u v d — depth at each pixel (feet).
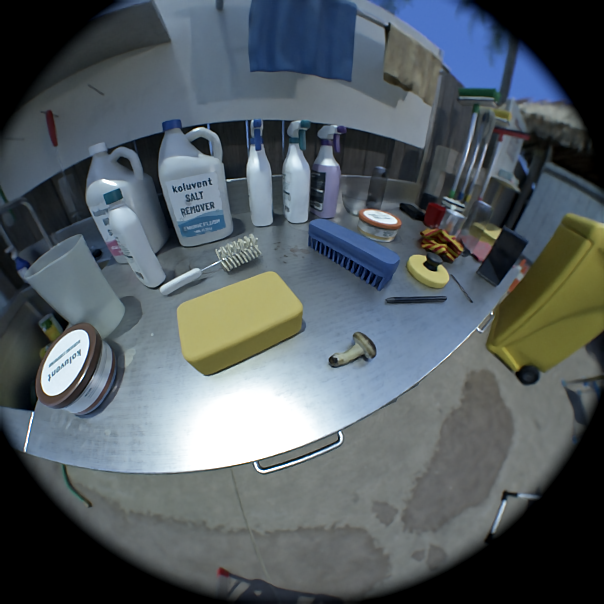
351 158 2.381
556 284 1.491
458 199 2.566
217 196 1.174
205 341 0.537
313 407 0.524
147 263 0.833
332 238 1.088
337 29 0.635
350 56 0.822
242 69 0.949
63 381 0.297
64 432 0.243
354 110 1.468
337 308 0.872
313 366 0.644
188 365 0.613
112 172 0.797
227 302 0.674
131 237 0.707
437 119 2.158
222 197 1.216
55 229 1.255
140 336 0.682
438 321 0.787
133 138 0.983
